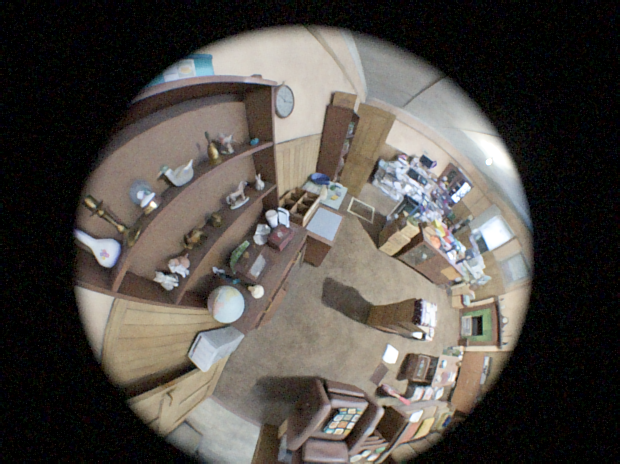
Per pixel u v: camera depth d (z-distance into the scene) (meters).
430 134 1.308
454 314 1.371
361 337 1.288
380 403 0.746
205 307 0.490
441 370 0.574
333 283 1.613
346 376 1.030
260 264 0.687
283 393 0.886
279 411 0.733
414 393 0.620
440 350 1.034
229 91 0.138
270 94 0.198
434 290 1.652
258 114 0.284
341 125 0.846
